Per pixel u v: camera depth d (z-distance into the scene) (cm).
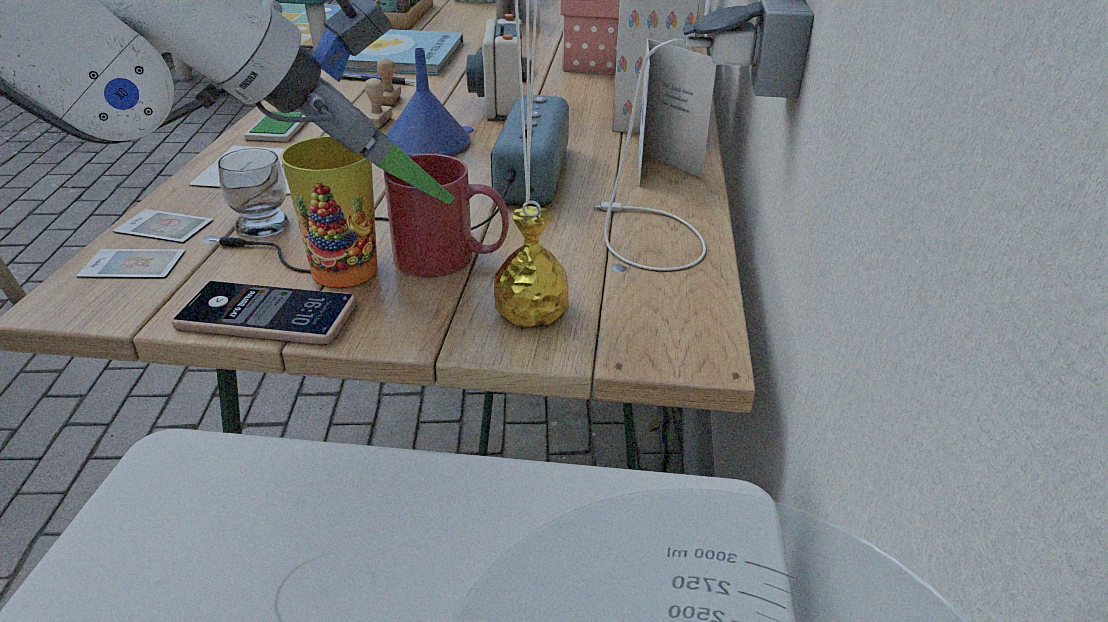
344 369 69.8
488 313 74.7
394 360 68.8
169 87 55.1
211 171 99.0
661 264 82.5
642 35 104.6
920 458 37.7
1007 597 28.7
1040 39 29.4
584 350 70.2
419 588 52.0
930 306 37.9
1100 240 24.7
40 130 307.5
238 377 186.4
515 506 57.8
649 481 60.0
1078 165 26.2
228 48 59.8
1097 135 25.3
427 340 71.0
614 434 172.3
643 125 94.3
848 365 50.8
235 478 59.7
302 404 178.9
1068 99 27.1
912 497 38.4
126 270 79.6
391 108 114.2
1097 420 24.1
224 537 55.1
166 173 277.5
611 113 118.4
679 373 67.7
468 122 114.6
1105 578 23.2
